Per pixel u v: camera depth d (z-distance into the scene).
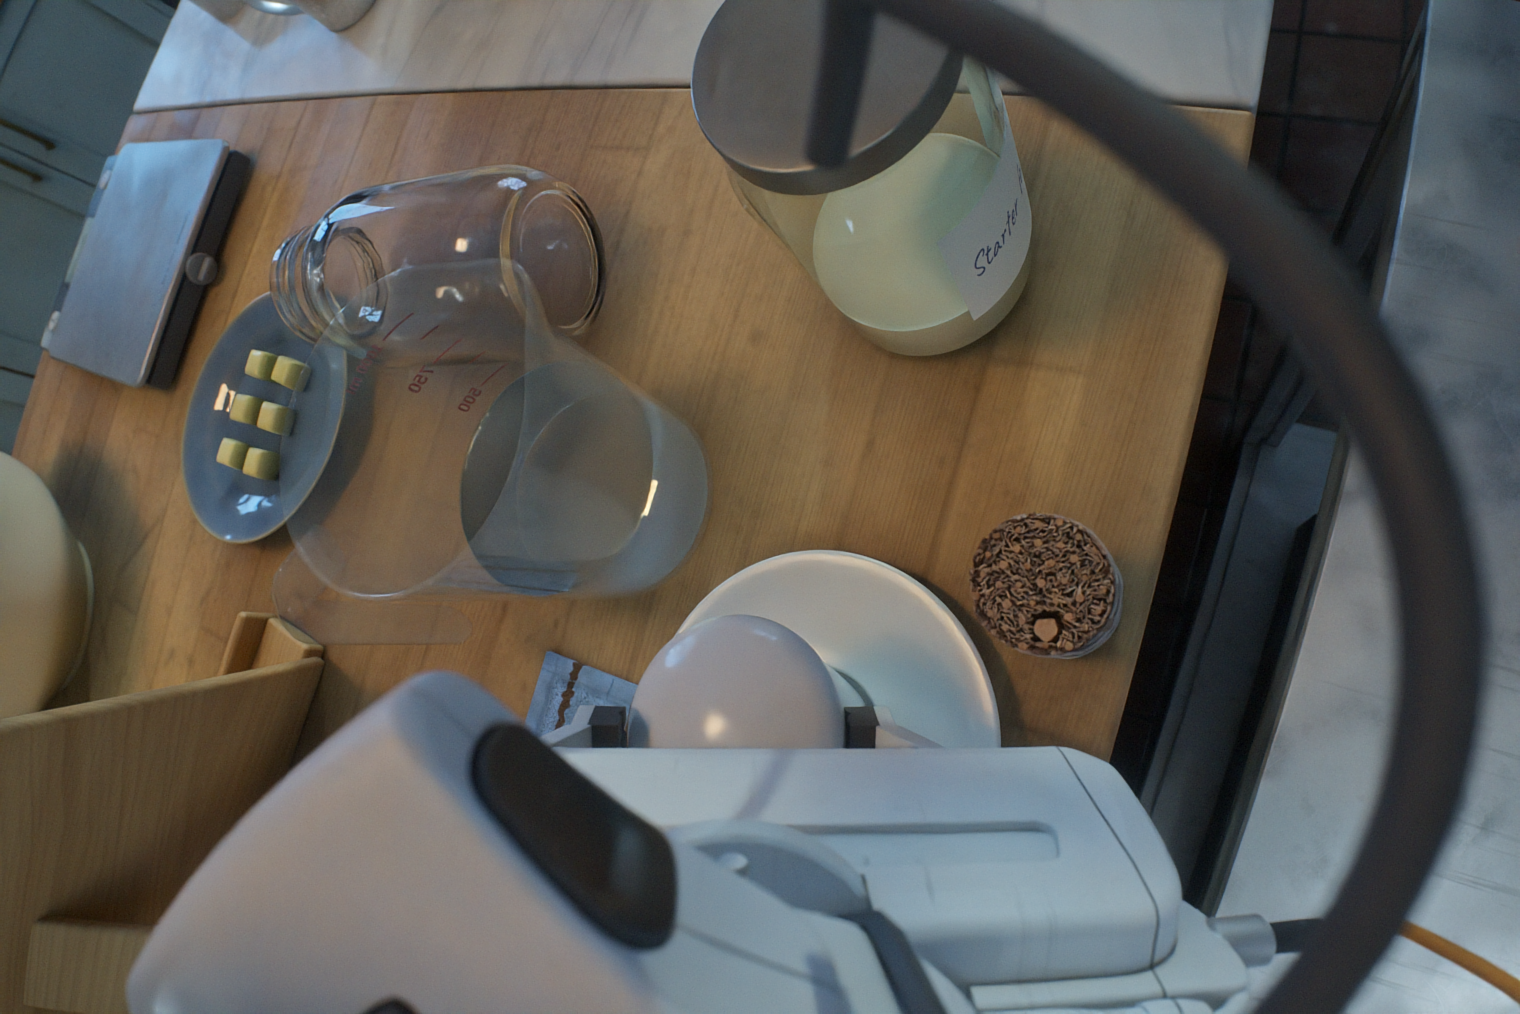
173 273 0.571
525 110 0.491
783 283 0.396
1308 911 0.285
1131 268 0.333
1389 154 0.395
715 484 0.391
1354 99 1.121
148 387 0.609
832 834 0.182
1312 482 0.936
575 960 0.083
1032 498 0.332
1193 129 0.054
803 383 0.382
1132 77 0.057
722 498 0.388
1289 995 0.053
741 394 0.394
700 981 0.088
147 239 0.599
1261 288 0.052
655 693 0.261
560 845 0.093
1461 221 0.305
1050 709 0.315
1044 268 0.347
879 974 0.108
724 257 0.413
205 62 0.680
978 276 0.296
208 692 0.372
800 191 0.236
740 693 0.247
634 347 0.425
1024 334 0.346
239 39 0.662
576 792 0.103
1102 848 0.172
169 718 0.350
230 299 0.582
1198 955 0.157
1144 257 0.332
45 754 0.283
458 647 0.434
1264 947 0.161
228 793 0.412
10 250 1.382
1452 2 0.317
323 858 0.087
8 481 0.518
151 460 0.588
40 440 0.677
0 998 0.276
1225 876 0.300
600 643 0.400
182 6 0.731
